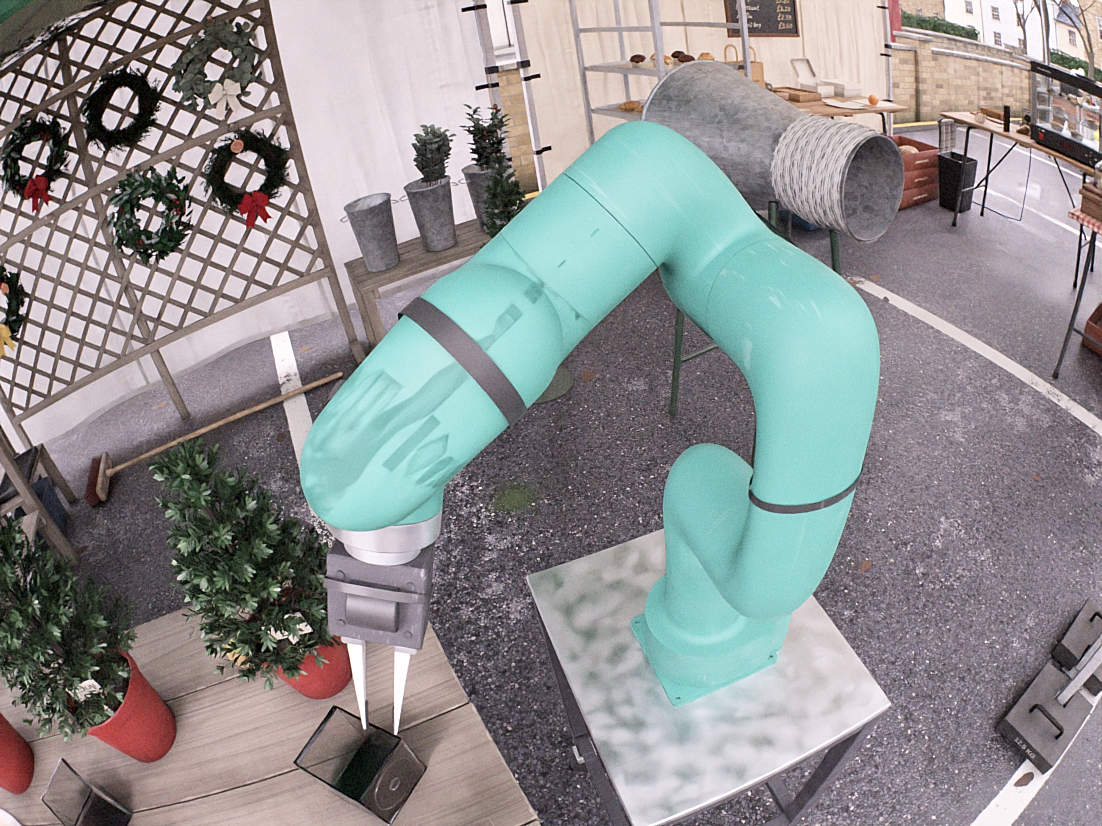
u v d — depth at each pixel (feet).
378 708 1.914
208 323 7.835
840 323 0.946
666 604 2.003
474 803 1.605
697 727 1.900
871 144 4.048
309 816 1.566
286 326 8.915
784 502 1.124
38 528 5.771
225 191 6.952
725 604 1.821
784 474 1.087
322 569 1.833
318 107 7.462
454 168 8.920
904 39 17.040
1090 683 3.038
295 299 8.782
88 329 6.877
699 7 9.152
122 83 5.370
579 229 1.057
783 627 1.982
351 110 7.703
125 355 7.383
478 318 0.964
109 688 1.402
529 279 1.070
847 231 3.996
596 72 9.087
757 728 1.849
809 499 1.115
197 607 1.459
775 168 4.215
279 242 8.227
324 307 9.058
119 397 8.010
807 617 2.174
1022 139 7.884
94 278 6.968
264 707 1.924
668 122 4.810
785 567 1.234
